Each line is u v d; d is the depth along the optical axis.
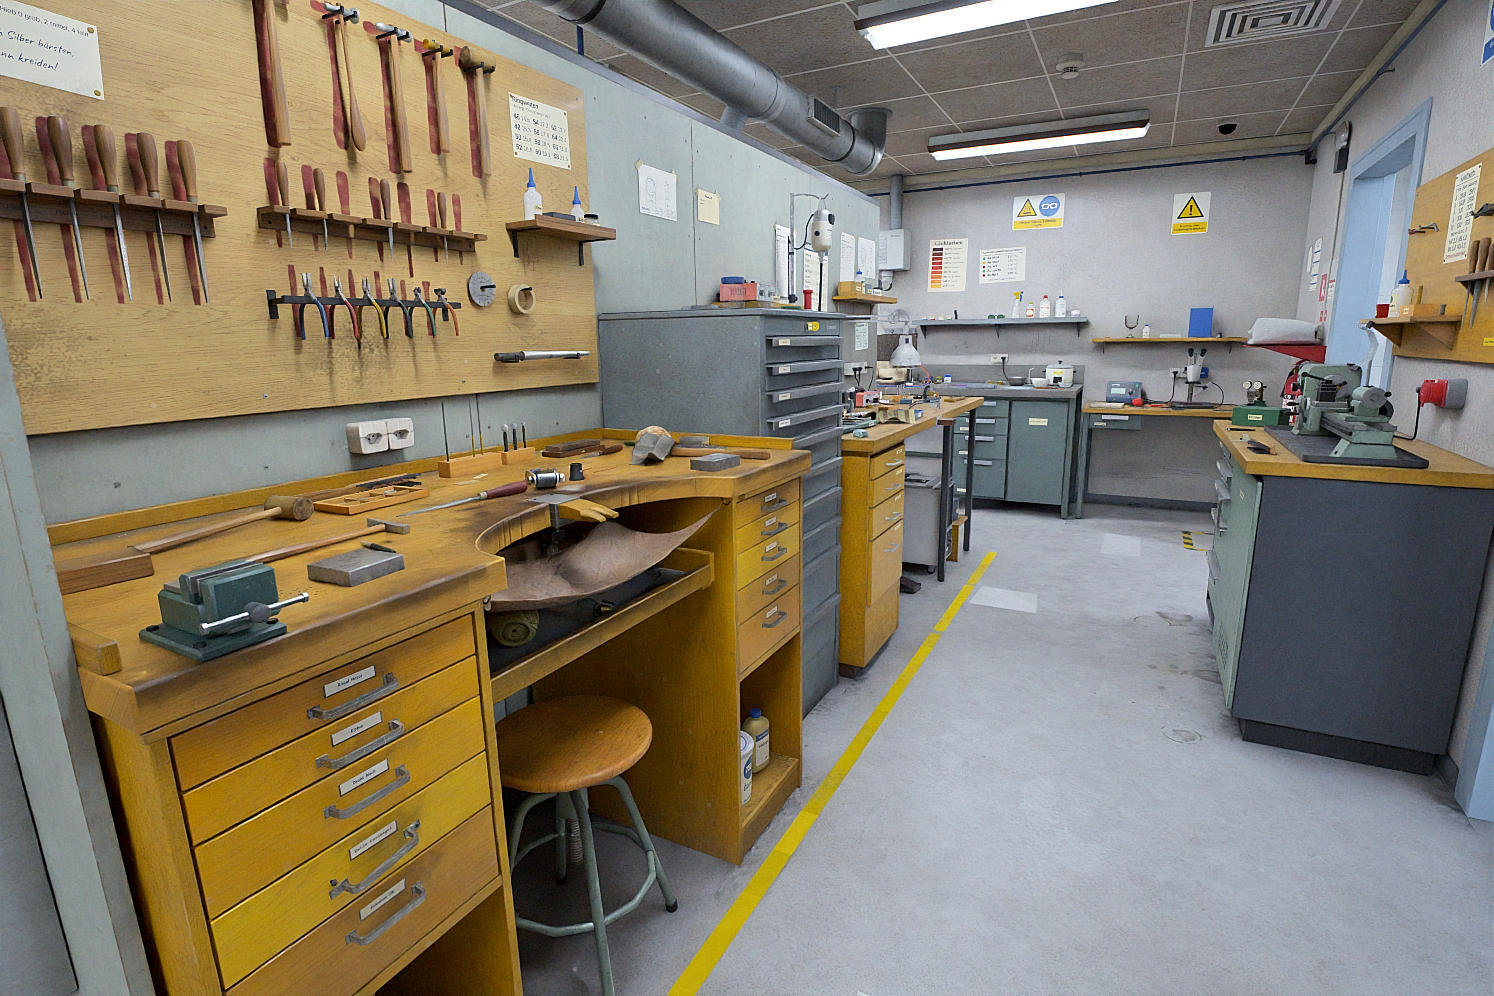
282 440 1.400
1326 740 2.193
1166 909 1.630
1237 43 3.166
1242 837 1.858
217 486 1.305
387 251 1.535
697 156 2.574
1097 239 5.285
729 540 1.626
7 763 0.741
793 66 3.417
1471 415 2.143
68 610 0.818
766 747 2.044
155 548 1.035
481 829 1.032
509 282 1.838
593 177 2.111
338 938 0.846
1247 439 2.536
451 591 0.925
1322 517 2.086
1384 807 1.958
